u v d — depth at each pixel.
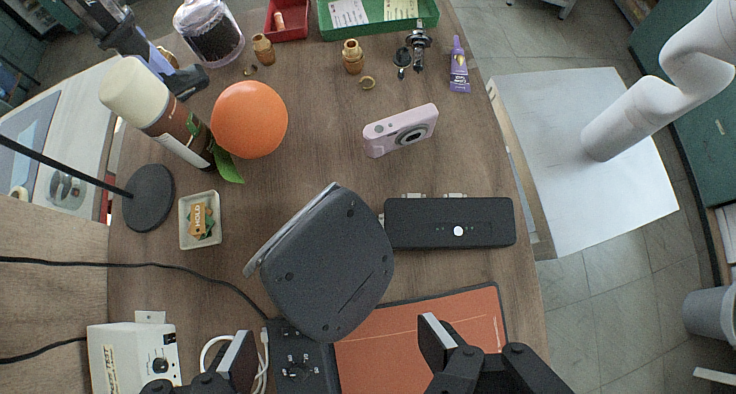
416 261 0.342
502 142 0.385
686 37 0.216
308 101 0.414
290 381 0.273
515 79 0.589
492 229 0.324
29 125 0.450
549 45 1.368
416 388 0.288
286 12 0.477
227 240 0.357
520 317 0.315
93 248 0.328
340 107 0.409
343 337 0.283
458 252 0.343
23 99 1.510
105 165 0.419
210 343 0.310
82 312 0.281
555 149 0.536
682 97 0.295
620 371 0.870
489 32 1.395
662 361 0.854
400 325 0.311
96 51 1.562
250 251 0.352
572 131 0.547
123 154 0.405
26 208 0.222
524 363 0.087
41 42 1.626
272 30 0.463
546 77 0.590
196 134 0.317
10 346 0.160
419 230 0.327
